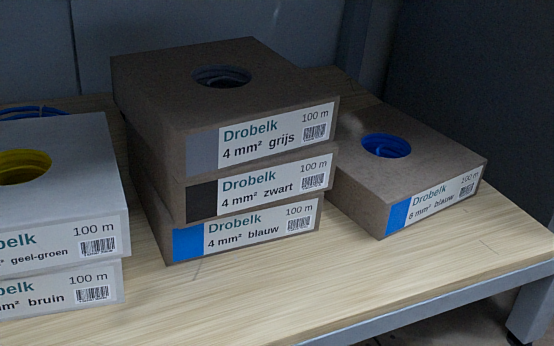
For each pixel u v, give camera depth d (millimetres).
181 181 576
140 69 655
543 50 868
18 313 565
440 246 718
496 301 951
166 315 589
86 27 945
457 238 734
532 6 873
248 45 744
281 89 640
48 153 604
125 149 850
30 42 919
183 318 588
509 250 723
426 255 701
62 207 530
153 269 644
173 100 596
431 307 671
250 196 635
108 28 962
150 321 581
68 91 989
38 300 564
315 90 645
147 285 622
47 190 550
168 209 631
